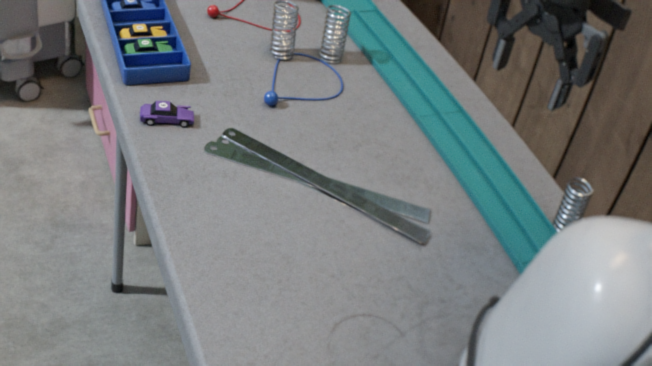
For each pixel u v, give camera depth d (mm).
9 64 2213
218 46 1187
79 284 1762
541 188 910
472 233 854
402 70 1125
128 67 1138
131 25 1198
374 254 838
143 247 1849
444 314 760
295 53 1166
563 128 1086
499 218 865
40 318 1686
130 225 1806
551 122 1119
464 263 816
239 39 1203
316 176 941
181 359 1588
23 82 2276
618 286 264
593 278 274
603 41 571
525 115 1194
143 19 1244
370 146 990
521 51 1184
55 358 1599
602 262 274
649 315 254
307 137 1008
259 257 843
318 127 1024
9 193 2008
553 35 613
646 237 275
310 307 783
